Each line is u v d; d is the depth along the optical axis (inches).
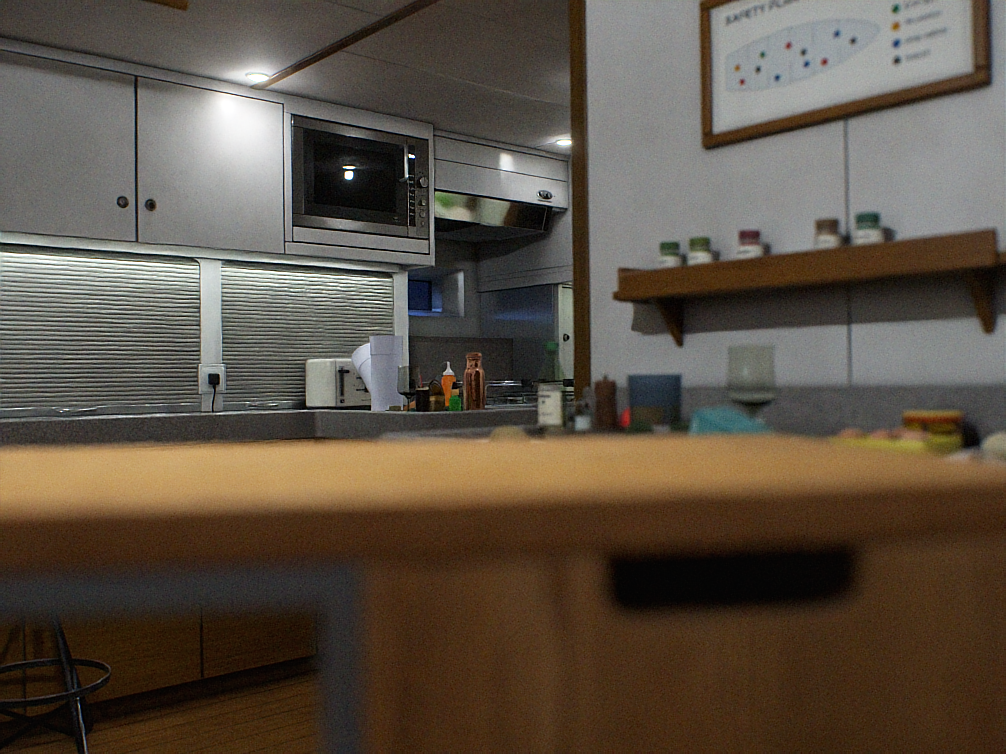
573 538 21.45
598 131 85.59
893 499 22.61
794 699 22.07
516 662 21.11
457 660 20.91
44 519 19.78
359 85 129.53
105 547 19.96
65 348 120.78
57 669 112.97
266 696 126.53
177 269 130.48
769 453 31.67
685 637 21.69
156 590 20.08
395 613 20.85
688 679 21.69
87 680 115.20
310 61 118.66
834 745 22.21
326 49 114.49
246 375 136.92
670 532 21.79
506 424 126.90
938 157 62.76
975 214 61.00
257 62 119.54
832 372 68.61
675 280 73.17
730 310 75.15
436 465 28.70
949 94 62.17
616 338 84.13
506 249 185.06
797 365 70.73
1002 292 59.79
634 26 82.34
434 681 20.83
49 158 112.23
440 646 20.86
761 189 72.95
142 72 119.56
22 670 111.17
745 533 22.05
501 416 126.35
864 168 66.66
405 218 145.74
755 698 21.93
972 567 22.77
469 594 20.96
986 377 60.56
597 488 22.18
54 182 112.57
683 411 77.87
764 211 72.77
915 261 59.11
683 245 78.56
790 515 22.22
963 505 22.88
